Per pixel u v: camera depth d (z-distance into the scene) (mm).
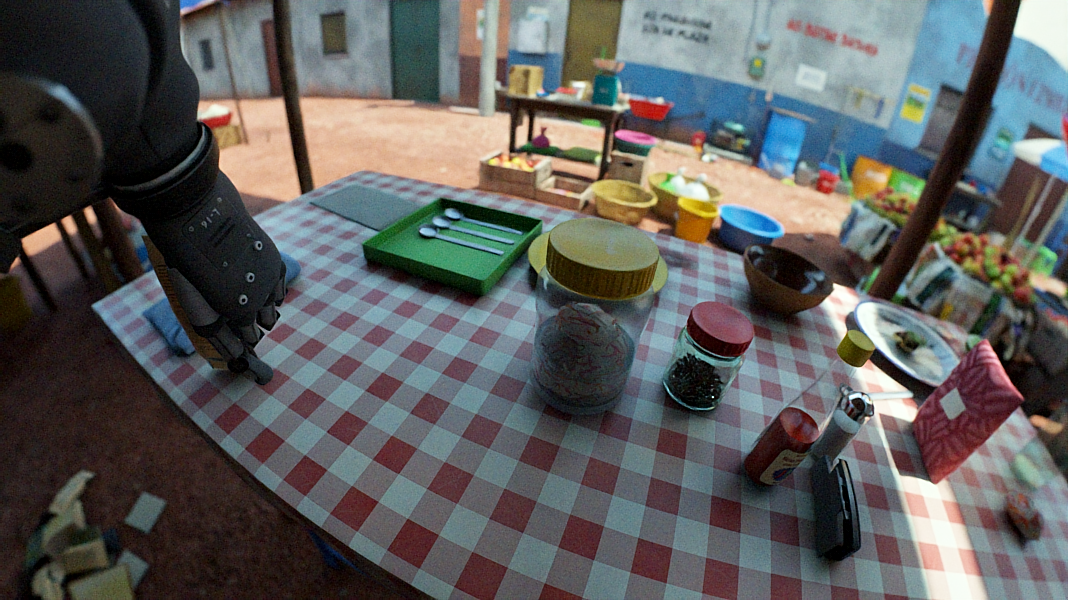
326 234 628
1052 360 1205
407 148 3867
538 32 5293
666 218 2763
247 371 240
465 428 343
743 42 4509
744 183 4080
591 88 5714
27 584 374
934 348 495
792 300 497
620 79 5427
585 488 304
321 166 3236
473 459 317
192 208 156
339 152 3666
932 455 306
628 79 5385
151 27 81
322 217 684
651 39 4948
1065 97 2665
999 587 188
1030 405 1071
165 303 395
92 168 62
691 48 4818
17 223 80
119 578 524
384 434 325
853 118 4412
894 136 4263
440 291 519
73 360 1029
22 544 458
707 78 4965
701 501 297
